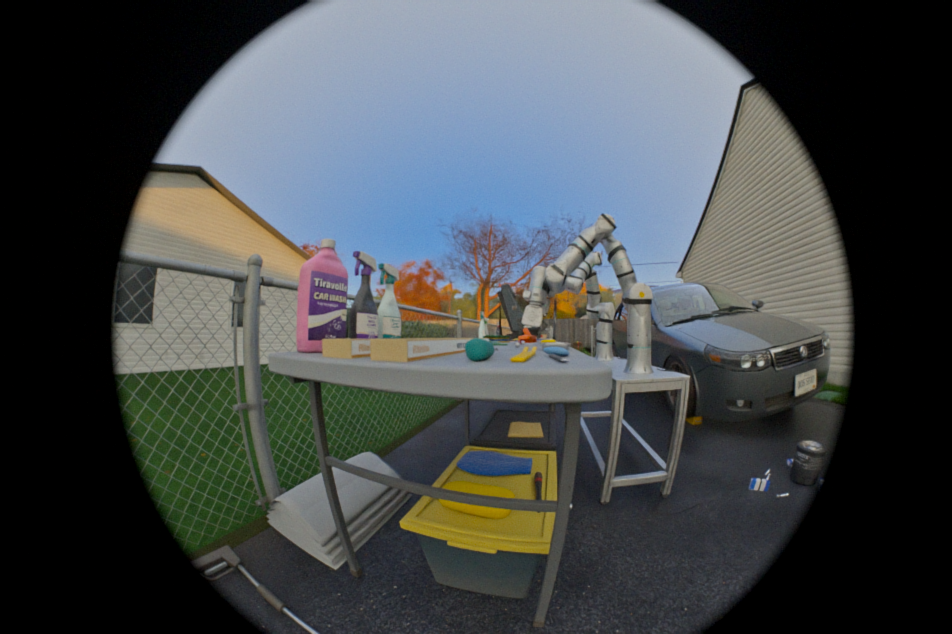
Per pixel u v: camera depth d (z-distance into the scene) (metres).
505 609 0.453
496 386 0.306
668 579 0.425
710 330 1.688
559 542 0.387
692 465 1.077
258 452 0.702
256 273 0.735
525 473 0.801
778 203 2.144
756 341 1.202
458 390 0.317
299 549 0.561
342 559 0.581
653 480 0.896
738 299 2.293
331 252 0.537
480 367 0.318
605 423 2.088
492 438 1.164
